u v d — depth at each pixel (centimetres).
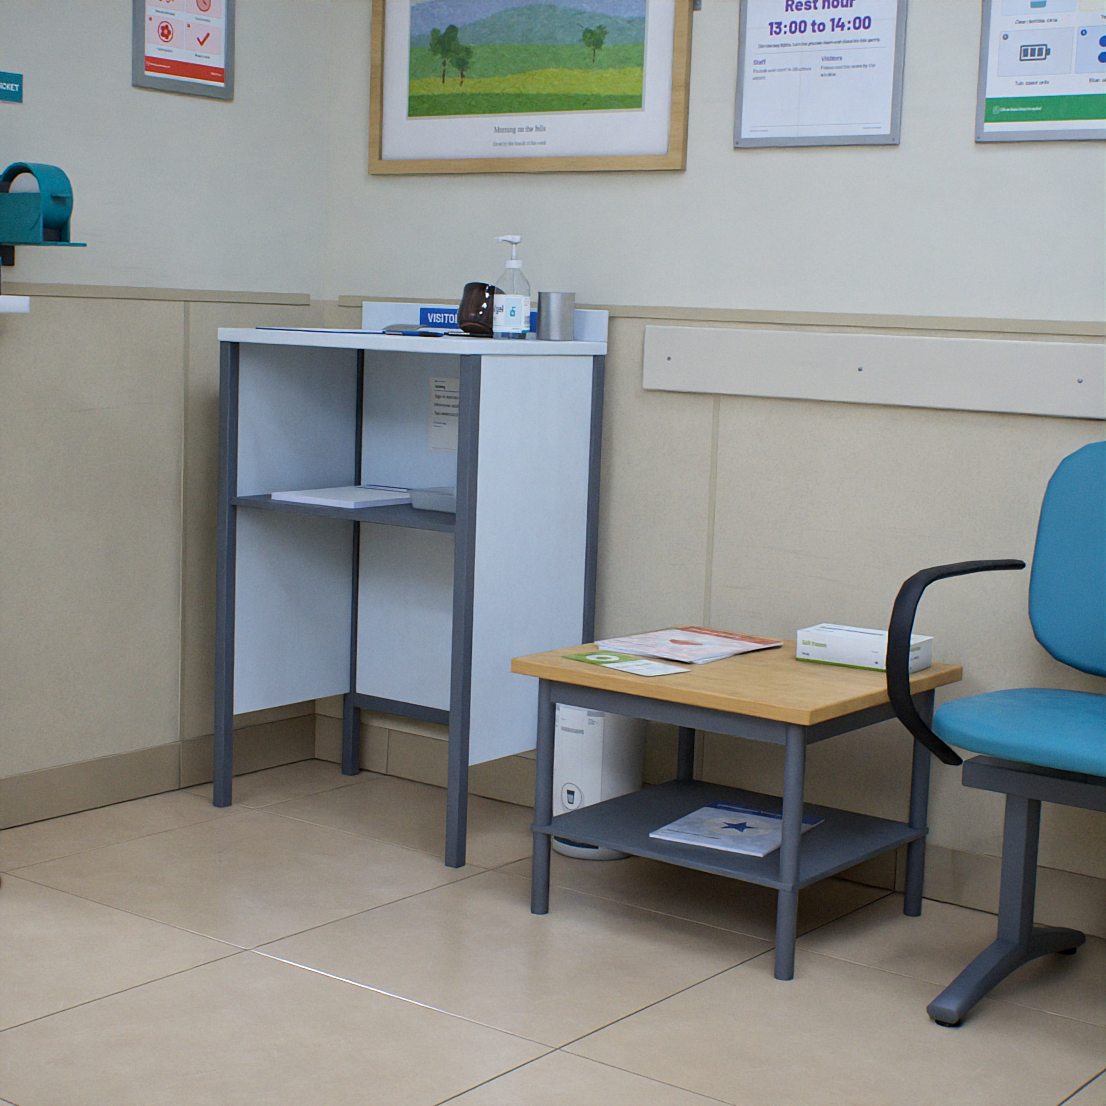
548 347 355.0
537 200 380.7
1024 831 292.5
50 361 361.0
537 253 381.8
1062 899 325.6
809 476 349.1
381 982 289.0
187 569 393.6
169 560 389.5
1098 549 301.7
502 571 351.8
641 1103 248.3
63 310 362.1
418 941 308.2
